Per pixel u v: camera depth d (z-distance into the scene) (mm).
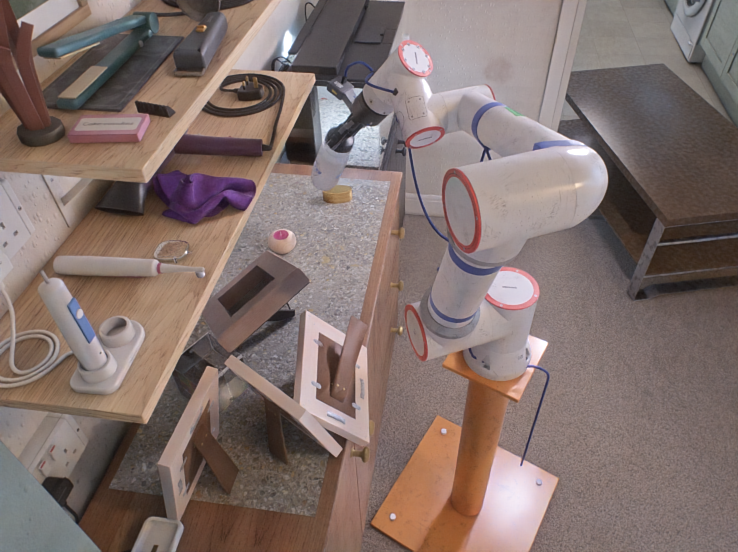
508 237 754
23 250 827
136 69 850
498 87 2354
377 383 1629
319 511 997
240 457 1070
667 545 1715
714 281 2449
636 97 2763
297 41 1801
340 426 1039
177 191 922
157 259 864
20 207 767
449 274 916
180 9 1031
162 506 1008
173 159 1073
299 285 1109
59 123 719
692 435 1969
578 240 2696
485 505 1792
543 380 2137
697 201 2178
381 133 1764
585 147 806
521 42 2218
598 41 4291
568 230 2749
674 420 2011
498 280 1161
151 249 892
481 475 1590
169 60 880
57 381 718
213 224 934
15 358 745
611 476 1868
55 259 839
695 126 2563
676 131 2536
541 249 2655
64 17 859
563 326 2322
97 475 1063
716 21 3659
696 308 2381
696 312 2366
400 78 1097
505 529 1739
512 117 962
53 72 856
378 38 1796
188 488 983
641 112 2660
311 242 1503
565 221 770
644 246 2418
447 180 787
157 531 964
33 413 879
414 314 1114
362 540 1735
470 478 1606
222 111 1189
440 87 2390
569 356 2214
